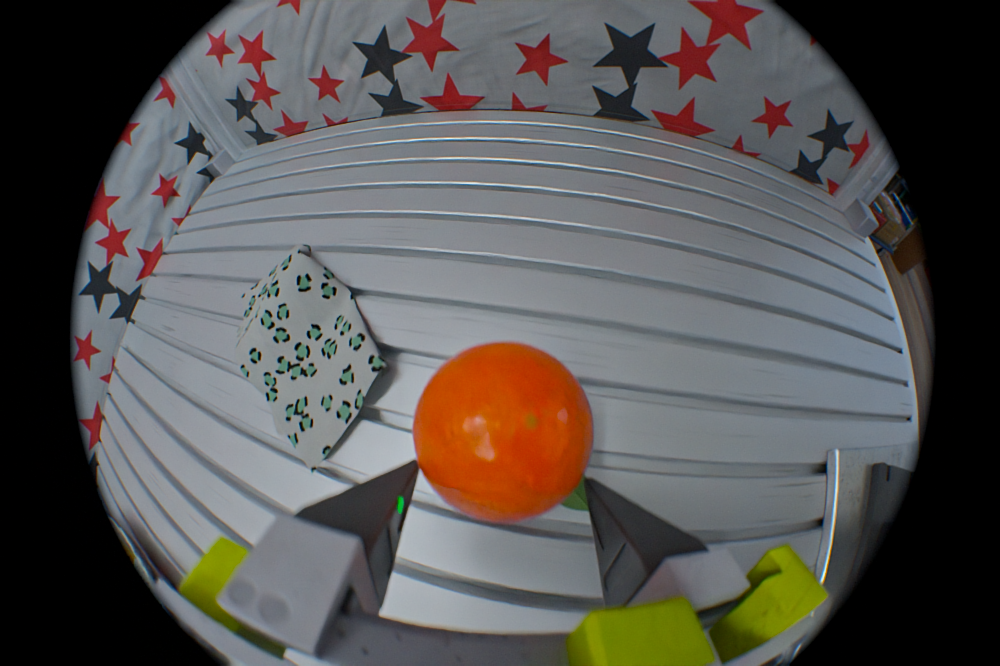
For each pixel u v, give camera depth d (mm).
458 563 131
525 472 80
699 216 218
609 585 75
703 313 179
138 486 140
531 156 256
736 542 120
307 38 203
